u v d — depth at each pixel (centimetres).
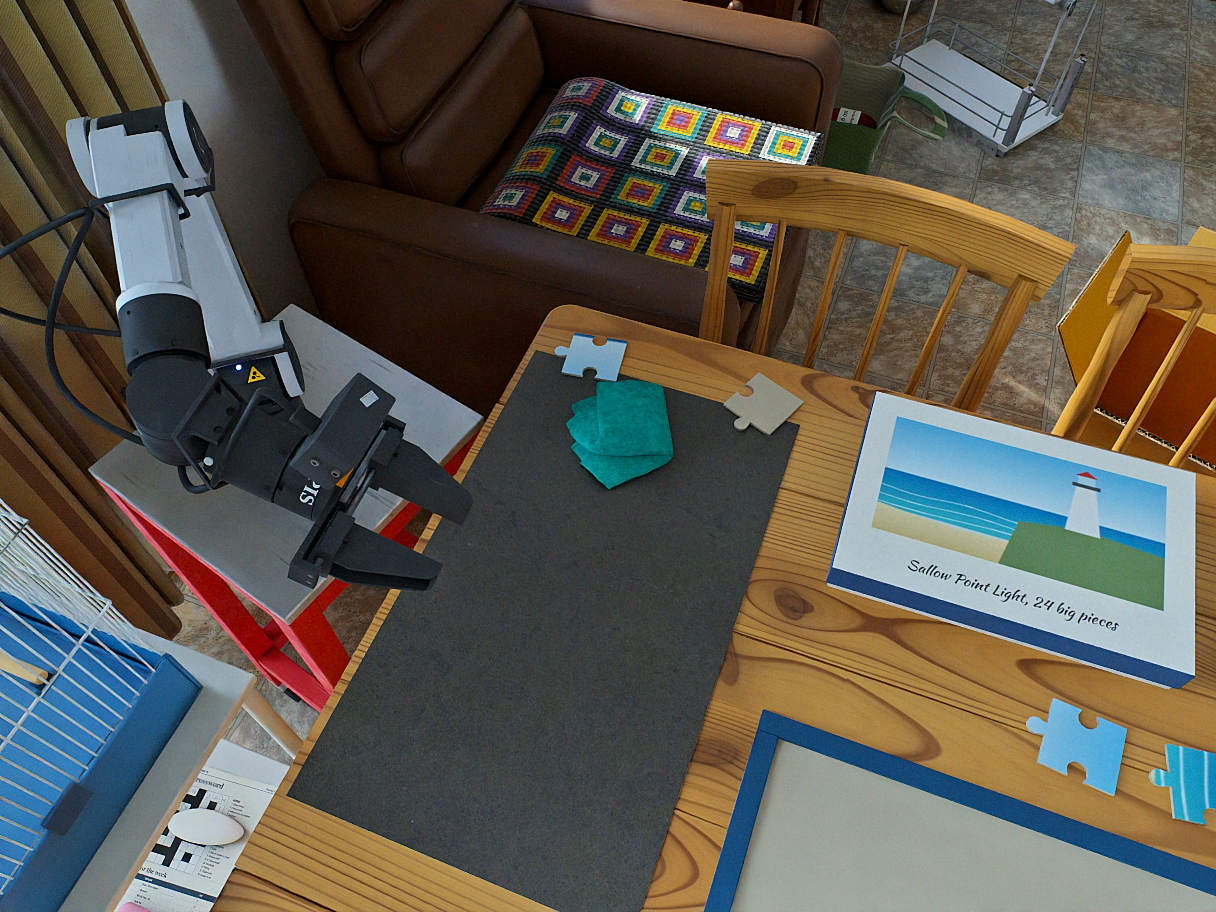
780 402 109.0
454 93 167.4
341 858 81.5
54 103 113.4
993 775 84.7
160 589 168.6
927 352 118.9
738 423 107.2
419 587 68.4
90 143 72.0
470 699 89.4
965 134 255.6
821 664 91.0
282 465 65.9
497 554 98.4
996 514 95.3
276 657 150.5
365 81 145.7
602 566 97.4
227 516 103.9
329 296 165.5
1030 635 89.3
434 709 88.9
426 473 71.4
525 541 99.3
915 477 98.1
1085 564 91.9
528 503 102.0
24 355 125.6
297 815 83.7
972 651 91.6
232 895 80.0
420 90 154.8
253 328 93.7
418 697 89.6
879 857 80.5
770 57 179.8
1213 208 238.8
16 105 116.0
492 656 91.9
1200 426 114.5
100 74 118.4
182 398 64.6
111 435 143.0
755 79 182.5
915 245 110.7
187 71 148.8
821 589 95.7
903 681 89.9
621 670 90.8
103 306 131.5
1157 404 190.6
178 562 123.2
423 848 81.7
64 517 136.7
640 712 88.4
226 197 166.0
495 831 82.4
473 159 172.2
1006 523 94.7
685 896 79.3
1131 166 248.8
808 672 90.6
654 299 140.5
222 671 95.3
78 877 83.9
